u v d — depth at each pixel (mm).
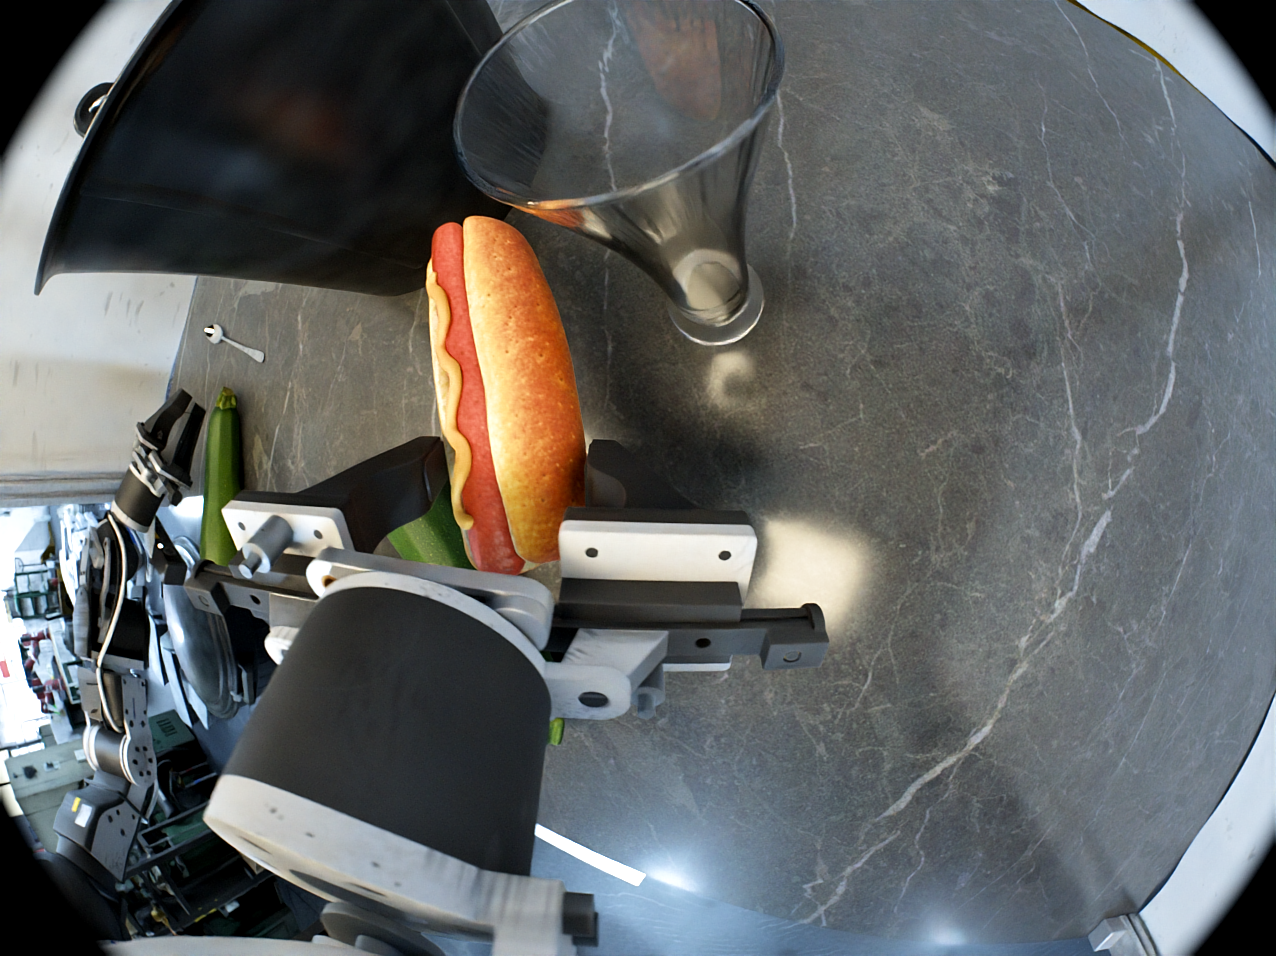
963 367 227
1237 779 128
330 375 341
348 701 57
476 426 168
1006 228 215
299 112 120
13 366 184
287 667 63
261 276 206
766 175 252
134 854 1005
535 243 290
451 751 60
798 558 253
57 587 2119
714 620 108
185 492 430
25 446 226
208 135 94
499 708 72
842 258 243
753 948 1046
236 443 372
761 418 257
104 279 290
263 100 102
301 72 105
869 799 241
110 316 318
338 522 105
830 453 248
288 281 231
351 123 146
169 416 360
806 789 251
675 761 272
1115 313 195
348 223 198
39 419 245
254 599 105
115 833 146
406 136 177
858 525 245
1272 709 120
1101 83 172
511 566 163
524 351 169
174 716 1937
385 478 148
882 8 221
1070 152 194
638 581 111
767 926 1037
